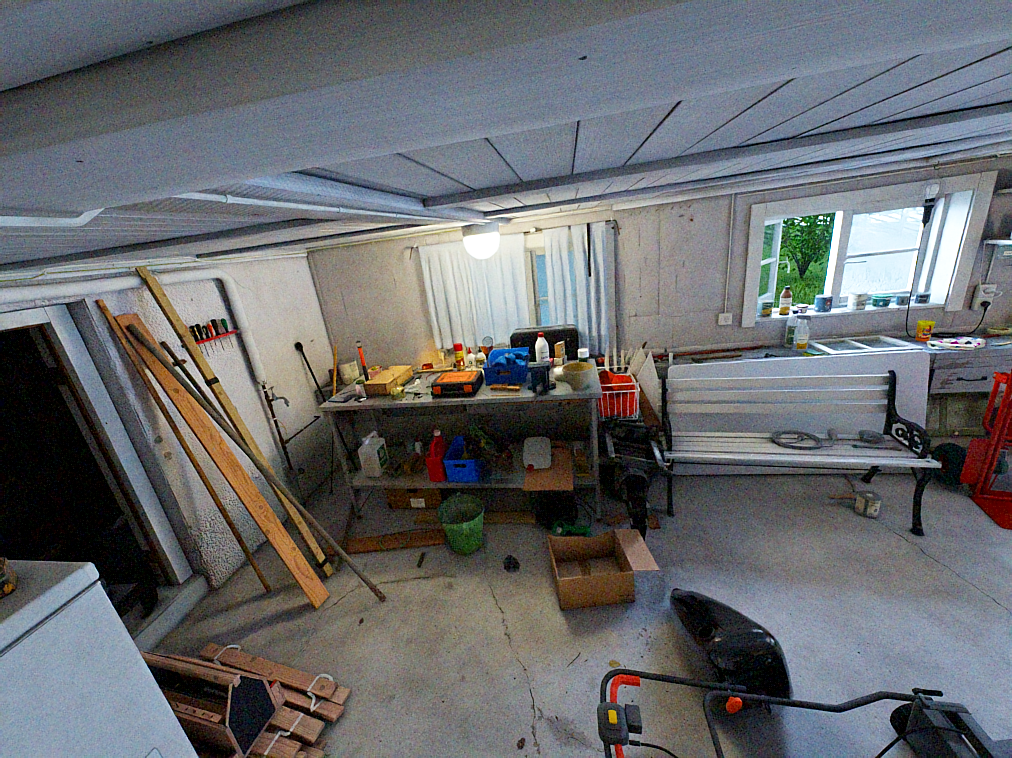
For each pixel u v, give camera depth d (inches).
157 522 86.45
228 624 85.22
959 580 74.27
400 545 99.97
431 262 124.55
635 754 55.86
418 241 126.58
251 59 7.06
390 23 6.49
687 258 115.15
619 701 62.19
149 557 88.99
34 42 6.51
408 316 135.75
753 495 102.44
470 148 25.00
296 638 79.86
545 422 140.92
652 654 68.22
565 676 66.62
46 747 38.34
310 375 132.80
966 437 114.61
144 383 78.40
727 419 108.96
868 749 53.52
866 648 65.18
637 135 27.65
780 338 118.31
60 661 39.60
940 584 73.97
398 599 85.59
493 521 104.38
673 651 68.30
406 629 78.58
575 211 114.98
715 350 119.14
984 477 90.40
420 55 6.55
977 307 106.44
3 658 35.87
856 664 63.16
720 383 102.43
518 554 93.39
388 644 76.08
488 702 64.39
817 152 53.68
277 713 64.09
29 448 138.36
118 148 8.90
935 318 110.05
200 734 58.88
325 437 138.53
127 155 9.46
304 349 130.73
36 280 66.40
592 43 6.56
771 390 99.80
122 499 84.00
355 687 69.32
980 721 54.98
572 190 59.10
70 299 70.66
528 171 36.84
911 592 73.19
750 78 9.88
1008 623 66.34
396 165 26.89
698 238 112.95
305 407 129.46
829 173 101.74
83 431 79.03
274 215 33.33
